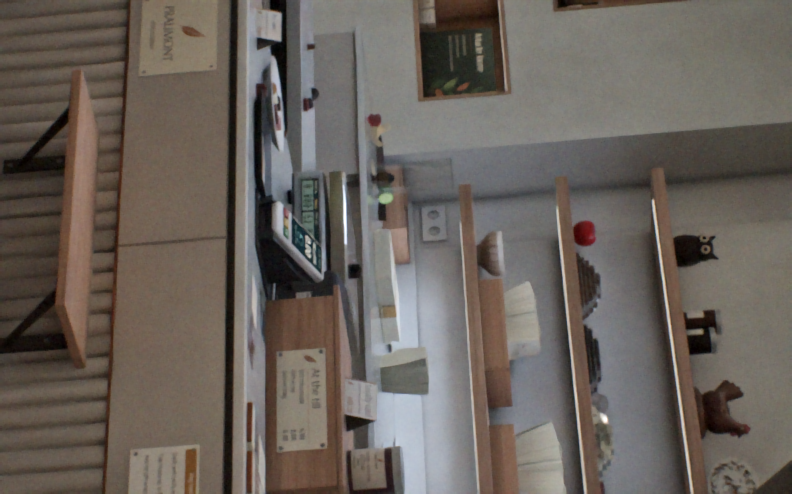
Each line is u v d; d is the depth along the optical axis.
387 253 7.040
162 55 4.227
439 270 7.826
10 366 3.822
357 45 7.308
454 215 7.995
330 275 4.413
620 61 8.018
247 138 4.083
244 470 3.648
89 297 3.885
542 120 7.881
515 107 7.929
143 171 4.061
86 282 3.869
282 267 4.133
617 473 7.263
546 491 6.997
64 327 3.714
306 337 4.097
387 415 7.079
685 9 8.145
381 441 6.642
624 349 7.556
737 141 7.848
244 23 4.257
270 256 4.108
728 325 7.579
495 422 7.422
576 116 7.879
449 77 8.153
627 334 7.592
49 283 3.923
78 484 3.667
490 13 8.509
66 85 4.208
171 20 4.281
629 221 7.911
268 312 4.139
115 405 3.752
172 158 4.073
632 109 7.877
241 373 3.764
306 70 5.520
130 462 3.677
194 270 3.912
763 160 7.927
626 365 7.516
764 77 7.914
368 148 7.216
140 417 3.733
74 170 3.849
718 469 7.004
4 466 3.701
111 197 4.030
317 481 3.907
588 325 7.629
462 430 7.414
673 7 8.156
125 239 3.968
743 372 7.458
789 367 7.455
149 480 3.653
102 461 3.693
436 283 7.792
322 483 3.904
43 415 3.754
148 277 3.912
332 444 3.951
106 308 3.887
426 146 7.854
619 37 8.089
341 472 3.913
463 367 7.567
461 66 8.179
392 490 3.988
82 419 3.750
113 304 3.880
